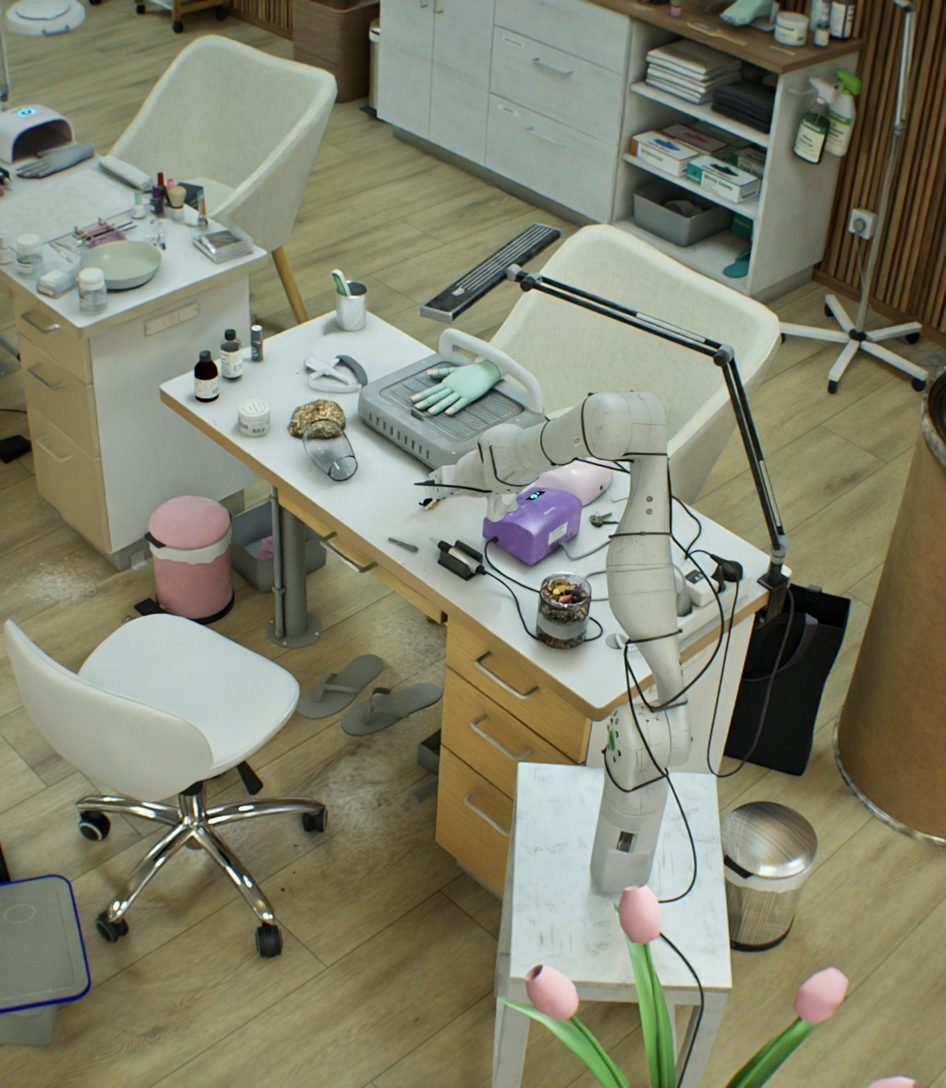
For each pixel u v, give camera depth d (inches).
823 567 153.53
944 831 123.75
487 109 209.00
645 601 79.47
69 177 147.77
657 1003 47.32
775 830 111.63
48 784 124.88
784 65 169.16
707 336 128.32
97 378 131.57
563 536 105.14
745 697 127.49
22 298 134.31
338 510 107.44
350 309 125.03
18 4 138.58
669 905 86.09
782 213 185.86
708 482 163.86
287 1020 108.42
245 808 117.30
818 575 152.48
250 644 140.06
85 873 117.78
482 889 119.35
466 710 106.76
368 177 218.67
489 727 105.48
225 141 171.31
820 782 130.12
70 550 149.06
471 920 116.85
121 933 111.91
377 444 113.94
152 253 133.84
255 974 111.48
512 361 113.95
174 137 170.48
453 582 102.04
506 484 90.48
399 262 198.52
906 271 190.76
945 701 116.56
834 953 115.55
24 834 120.38
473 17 203.02
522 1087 105.03
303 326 126.75
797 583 151.30
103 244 133.74
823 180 189.26
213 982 110.59
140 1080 103.22
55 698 95.10
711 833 90.55
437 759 127.36
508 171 211.28
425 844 122.69
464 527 106.72
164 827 122.23
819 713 136.87
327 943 114.26
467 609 99.99
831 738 134.41
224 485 150.31
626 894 47.34
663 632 79.71
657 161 192.73
